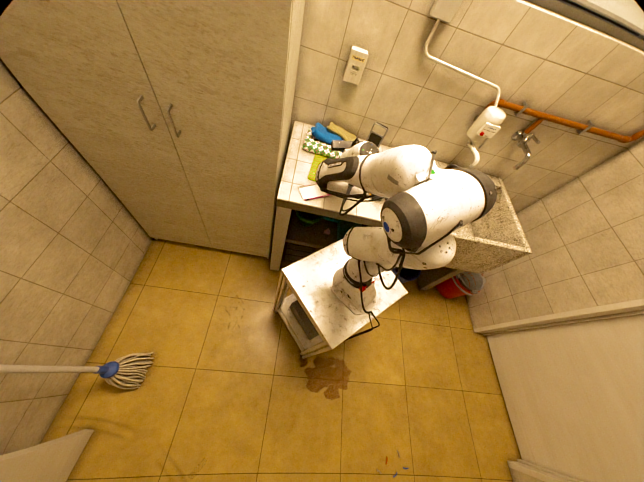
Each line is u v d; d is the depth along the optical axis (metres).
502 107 1.096
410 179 0.453
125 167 1.039
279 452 1.283
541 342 1.559
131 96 0.765
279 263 1.646
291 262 1.824
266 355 1.484
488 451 1.546
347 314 0.985
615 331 1.264
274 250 1.481
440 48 0.947
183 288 1.547
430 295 1.995
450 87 1.061
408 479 1.372
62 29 0.636
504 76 1.018
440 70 1.009
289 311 1.498
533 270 1.578
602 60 0.964
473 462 1.496
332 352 1.589
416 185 0.439
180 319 1.460
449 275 1.690
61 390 1.157
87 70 0.714
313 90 1.110
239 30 0.597
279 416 1.355
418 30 0.906
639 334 1.189
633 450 1.145
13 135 0.783
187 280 1.576
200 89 0.726
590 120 1.161
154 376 1.304
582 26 0.895
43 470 0.929
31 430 1.052
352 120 1.224
